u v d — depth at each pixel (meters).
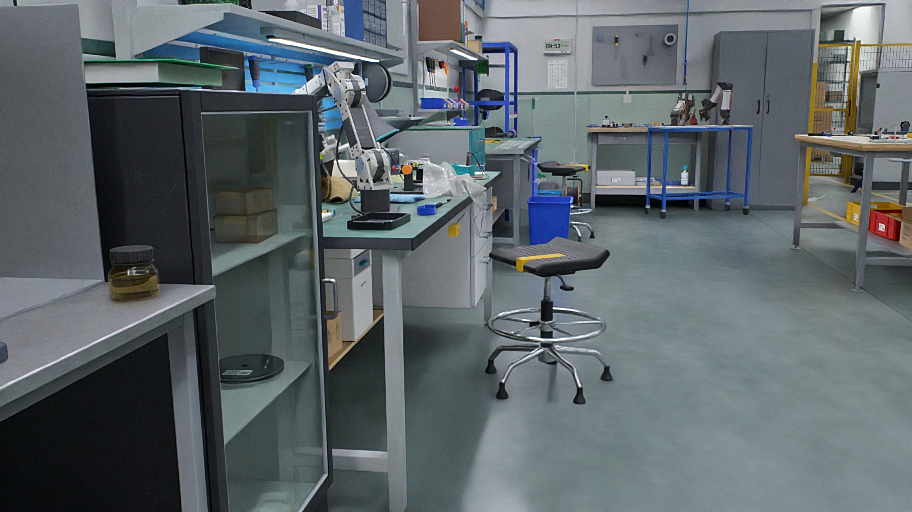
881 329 3.802
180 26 1.922
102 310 1.070
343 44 2.895
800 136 5.699
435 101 5.293
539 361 3.370
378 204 2.286
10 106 1.203
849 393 2.964
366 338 3.731
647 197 7.887
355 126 2.312
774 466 2.370
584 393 2.989
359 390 3.042
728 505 2.141
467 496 2.204
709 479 2.292
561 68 8.674
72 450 1.389
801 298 4.426
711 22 8.353
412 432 2.643
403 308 4.284
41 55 1.180
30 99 1.196
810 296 4.471
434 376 3.193
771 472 2.332
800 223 5.905
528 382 3.114
